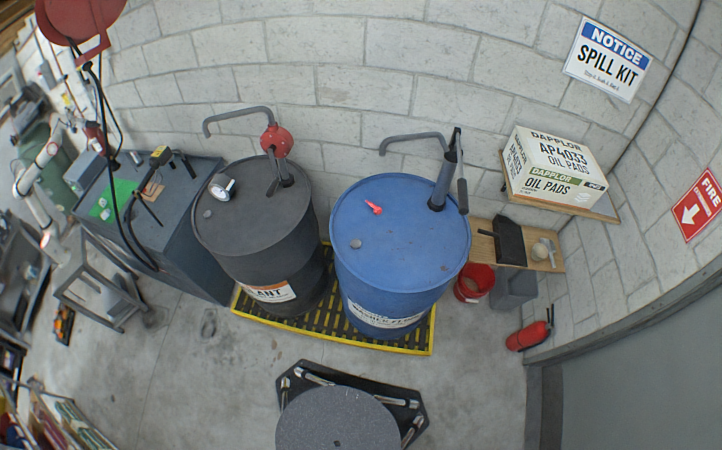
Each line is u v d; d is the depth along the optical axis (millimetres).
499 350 1593
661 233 669
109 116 1216
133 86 1029
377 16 766
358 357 1547
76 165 1232
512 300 1579
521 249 1380
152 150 1463
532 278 1620
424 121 1082
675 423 346
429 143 1168
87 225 1107
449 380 1472
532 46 733
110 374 1107
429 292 931
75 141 1477
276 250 987
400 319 1166
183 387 1241
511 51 769
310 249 1226
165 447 925
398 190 1162
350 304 1256
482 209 1453
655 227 707
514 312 1768
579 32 625
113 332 1322
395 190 1161
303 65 947
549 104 888
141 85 1026
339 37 841
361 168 1358
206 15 756
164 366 1294
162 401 1133
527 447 1137
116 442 782
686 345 473
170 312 1549
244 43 871
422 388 1439
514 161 959
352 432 904
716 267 365
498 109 967
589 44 643
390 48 854
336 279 1790
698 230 473
